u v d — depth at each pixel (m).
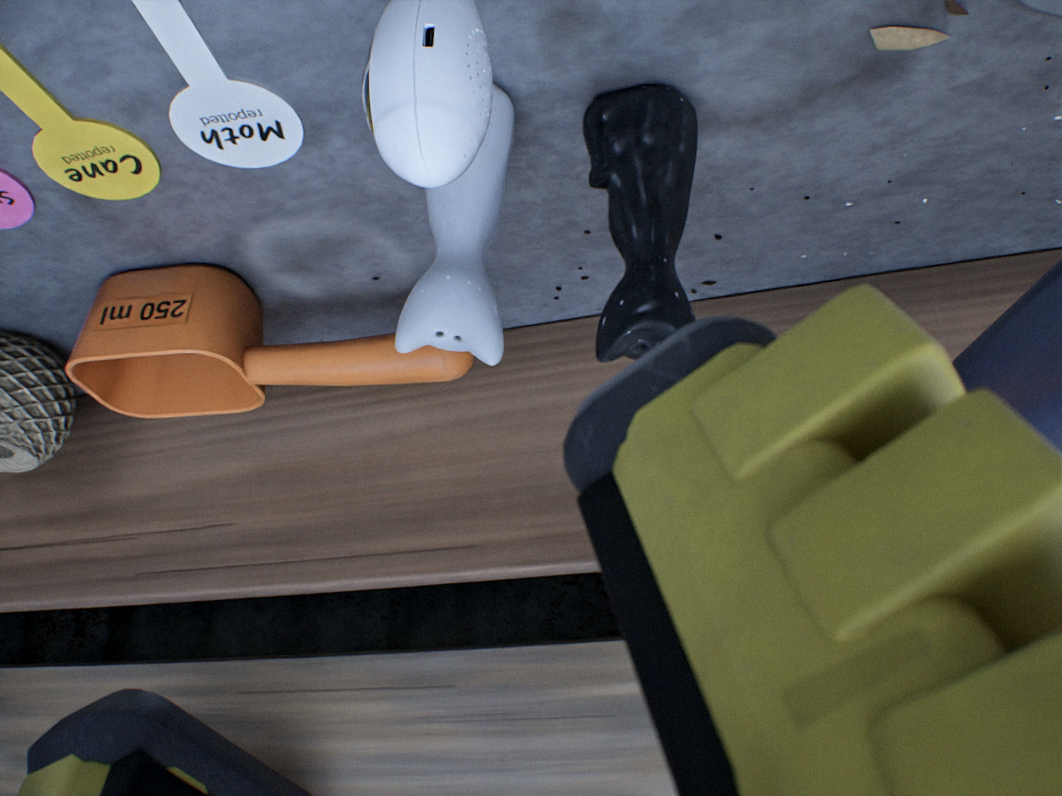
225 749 0.070
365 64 0.244
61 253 0.479
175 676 0.553
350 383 0.475
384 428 0.546
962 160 0.415
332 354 0.469
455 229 0.356
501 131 0.367
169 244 0.473
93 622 0.722
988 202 0.442
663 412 0.051
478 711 0.494
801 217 0.454
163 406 0.524
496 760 0.481
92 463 0.600
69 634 0.718
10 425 0.526
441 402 0.541
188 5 0.337
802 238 0.470
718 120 0.394
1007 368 0.232
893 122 0.393
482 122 0.244
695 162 0.378
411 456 0.533
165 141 0.404
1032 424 0.222
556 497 0.498
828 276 0.501
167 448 0.586
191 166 0.419
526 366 0.535
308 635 0.655
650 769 0.458
